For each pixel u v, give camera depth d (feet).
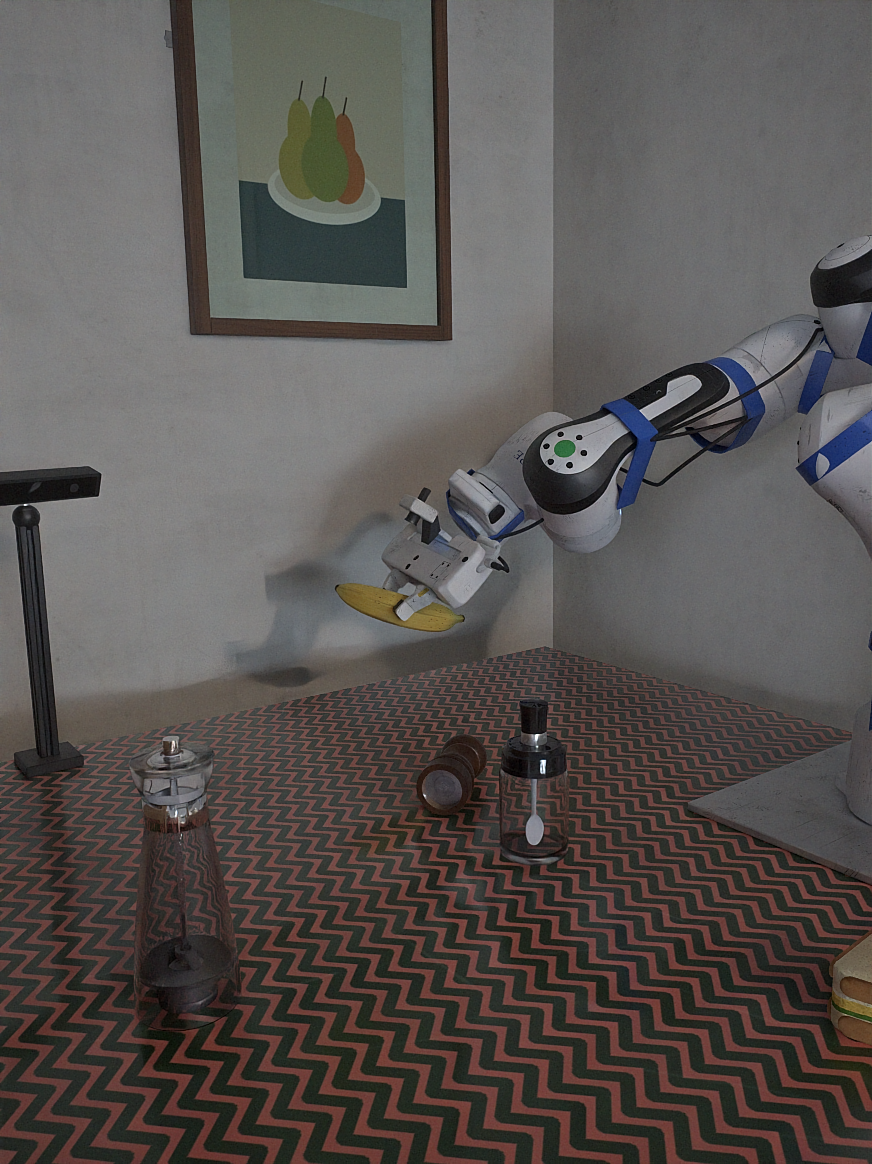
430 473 5.595
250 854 2.757
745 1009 2.013
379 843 2.810
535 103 5.670
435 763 2.980
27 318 4.278
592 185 5.553
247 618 5.065
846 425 2.669
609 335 5.575
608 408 3.497
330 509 5.257
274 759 3.500
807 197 4.436
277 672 5.206
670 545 5.368
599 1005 2.035
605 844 2.776
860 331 3.453
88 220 4.367
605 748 3.547
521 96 5.607
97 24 4.281
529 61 5.607
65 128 4.264
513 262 5.731
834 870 2.598
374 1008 2.040
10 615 4.401
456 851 2.751
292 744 3.653
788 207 4.523
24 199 4.209
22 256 4.234
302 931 2.346
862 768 2.887
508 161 5.616
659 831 2.854
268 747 3.625
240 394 4.882
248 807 3.082
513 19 5.507
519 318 5.810
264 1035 1.959
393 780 3.282
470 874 2.614
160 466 4.700
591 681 4.403
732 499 4.981
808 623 4.687
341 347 5.166
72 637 4.570
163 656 4.835
